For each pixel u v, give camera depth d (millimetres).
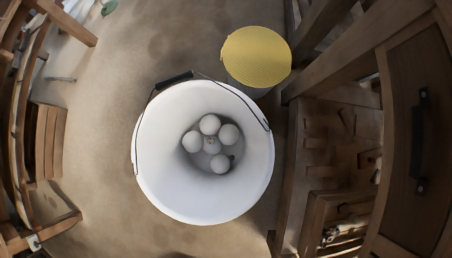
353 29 246
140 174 357
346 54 282
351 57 266
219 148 694
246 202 355
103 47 826
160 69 810
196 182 594
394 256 95
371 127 553
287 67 549
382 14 157
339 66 312
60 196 736
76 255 694
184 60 813
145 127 384
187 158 735
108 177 762
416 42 104
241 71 548
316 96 553
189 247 733
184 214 357
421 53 100
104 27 841
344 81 374
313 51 603
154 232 739
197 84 371
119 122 787
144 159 392
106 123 786
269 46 556
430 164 90
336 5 324
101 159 770
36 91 810
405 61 135
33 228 272
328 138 562
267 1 848
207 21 833
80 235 719
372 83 797
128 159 771
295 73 808
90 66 816
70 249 697
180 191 465
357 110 571
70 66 820
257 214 751
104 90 802
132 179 763
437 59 72
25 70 316
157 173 434
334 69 333
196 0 848
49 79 810
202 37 824
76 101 798
